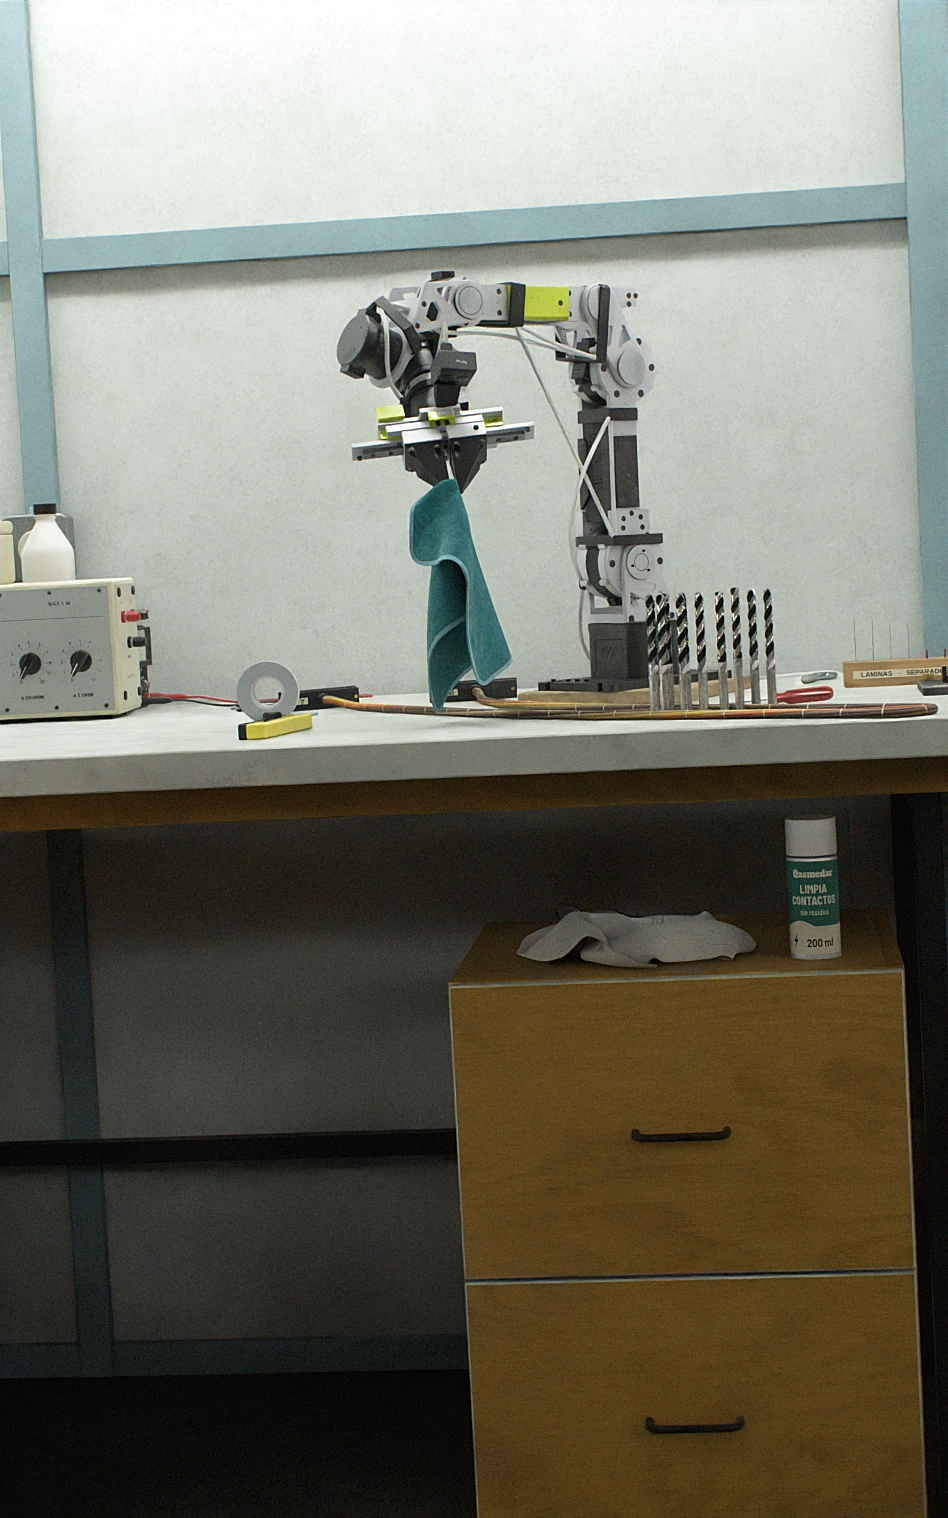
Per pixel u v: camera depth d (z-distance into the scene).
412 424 3.151
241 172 3.729
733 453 3.691
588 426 3.384
